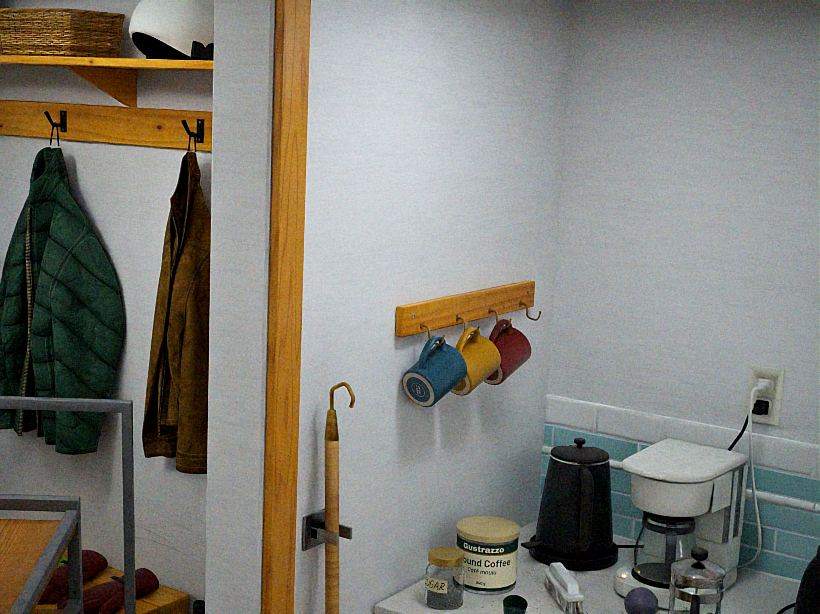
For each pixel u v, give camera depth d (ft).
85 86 11.371
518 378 8.646
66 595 11.151
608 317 8.696
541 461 9.103
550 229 8.750
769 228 7.987
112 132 11.154
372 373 7.179
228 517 6.640
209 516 6.719
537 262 8.655
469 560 7.683
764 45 7.870
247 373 6.444
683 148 8.248
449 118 7.498
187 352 10.528
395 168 7.103
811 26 7.694
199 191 10.483
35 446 12.366
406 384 7.402
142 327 11.318
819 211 7.798
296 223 6.347
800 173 7.836
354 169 6.786
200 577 11.272
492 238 8.104
